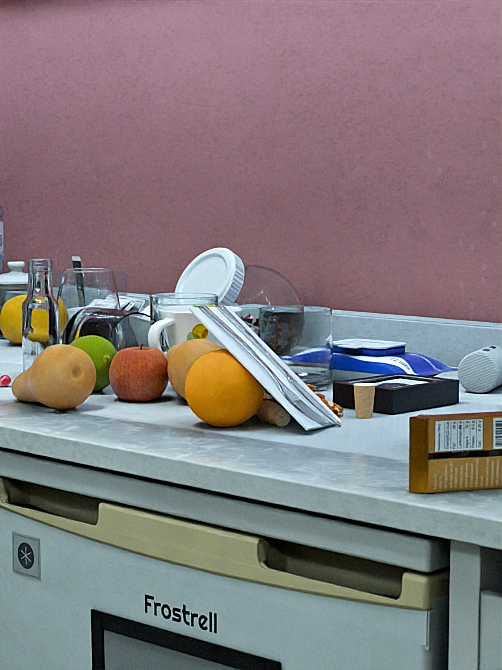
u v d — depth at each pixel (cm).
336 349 175.3
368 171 190.1
